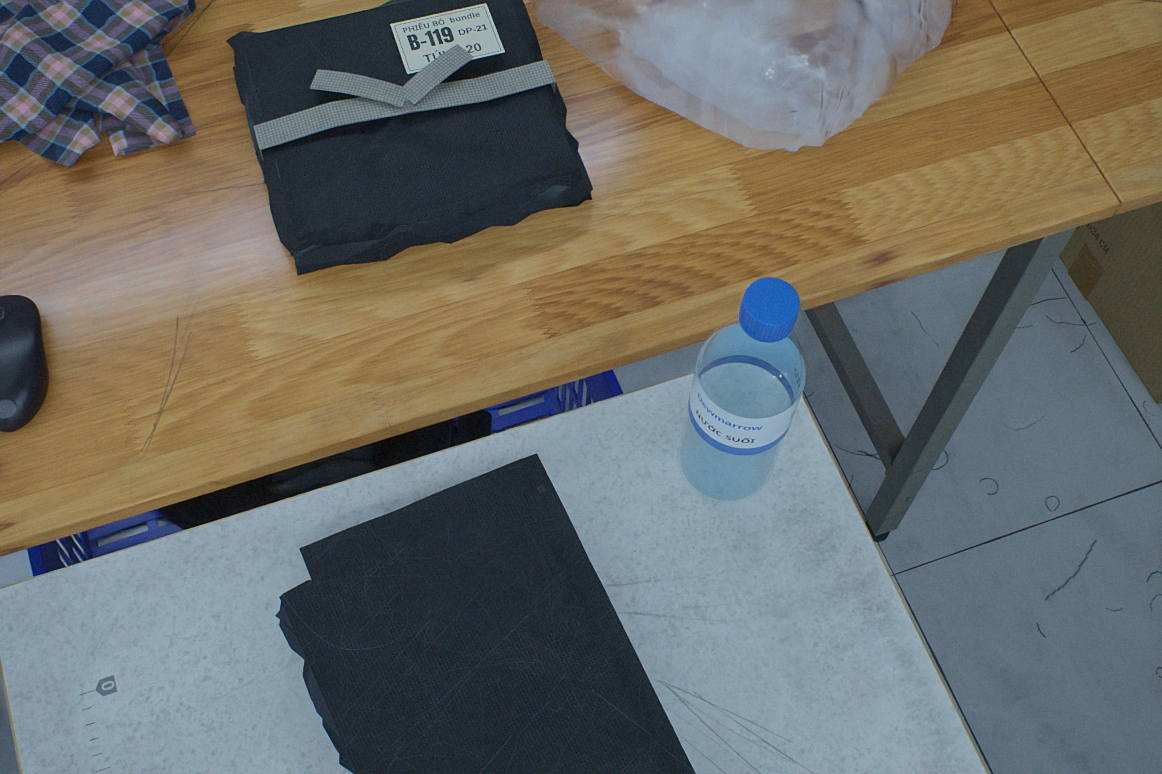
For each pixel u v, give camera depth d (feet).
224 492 5.546
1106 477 6.038
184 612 3.043
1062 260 6.526
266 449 3.227
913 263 3.519
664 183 3.607
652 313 3.428
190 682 2.974
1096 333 6.368
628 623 3.065
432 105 3.513
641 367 6.210
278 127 3.475
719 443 2.950
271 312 3.394
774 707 2.990
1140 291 6.040
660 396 3.324
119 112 3.557
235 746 2.915
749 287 2.656
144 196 3.536
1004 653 5.663
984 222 3.584
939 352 6.296
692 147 3.662
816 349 6.282
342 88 3.500
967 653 5.658
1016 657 5.657
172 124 3.570
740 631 3.065
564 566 2.944
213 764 2.897
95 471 3.188
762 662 3.035
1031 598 5.775
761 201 3.591
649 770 2.736
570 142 3.526
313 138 3.483
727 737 2.958
